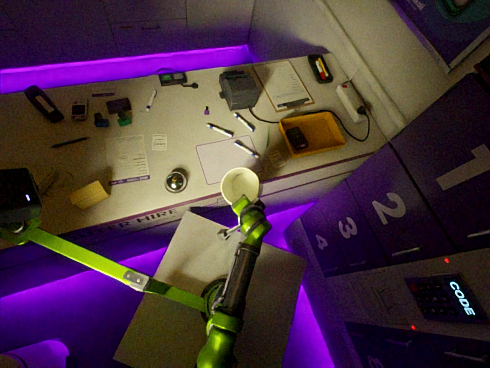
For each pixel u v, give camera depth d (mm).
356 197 1001
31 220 564
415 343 897
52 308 1539
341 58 1440
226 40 2467
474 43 848
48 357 1273
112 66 2344
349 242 1115
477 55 861
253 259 542
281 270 1066
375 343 1116
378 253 961
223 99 1219
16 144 970
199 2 2069
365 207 967
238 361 913
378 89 1232
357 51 1307
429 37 977
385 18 1136
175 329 922
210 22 2251
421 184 728
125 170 997
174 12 2073
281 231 1966
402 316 924
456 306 712
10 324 1477
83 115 1048
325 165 1175
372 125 1307
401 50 1103
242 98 1140
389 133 1263
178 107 1158
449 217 676
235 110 1200
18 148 965
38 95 1004
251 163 1101
